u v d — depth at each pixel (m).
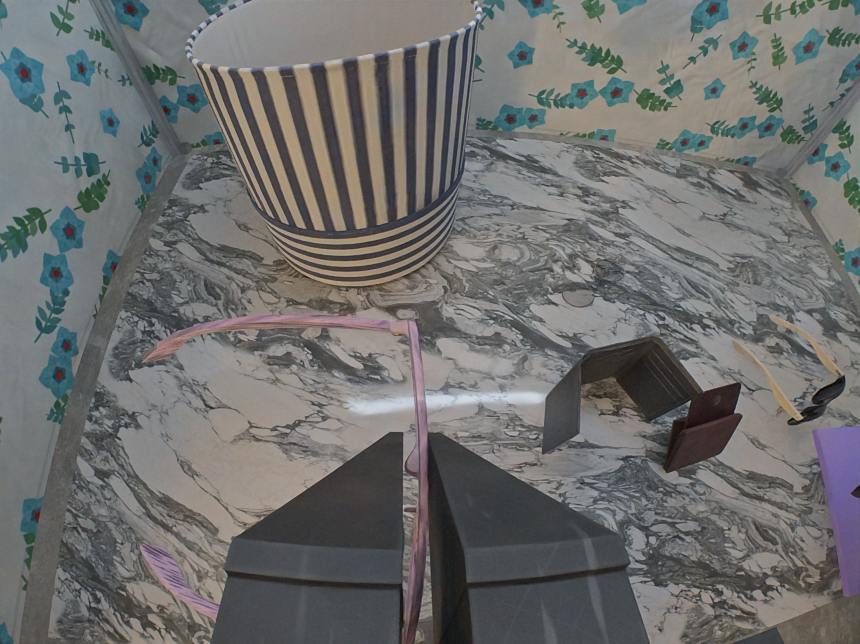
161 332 0.448
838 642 0.274
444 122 0.313
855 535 0.322
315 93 0.236
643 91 0.554
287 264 0.499
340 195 0.330
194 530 0.342
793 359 0.451
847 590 0.294
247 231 0.527
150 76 0.484
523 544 0.050
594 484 0.378
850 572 0.302
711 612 0.307
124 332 0.446
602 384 0.431
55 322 0.380
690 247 0.539
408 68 0.242
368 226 0.376
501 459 0.391
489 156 0.612
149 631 0.287
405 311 0.469
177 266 0.497
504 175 0.590
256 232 0.526
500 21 0.466
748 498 0.364
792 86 0.487
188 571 0.321
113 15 0.379
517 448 0.396
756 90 0.511
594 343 0.456
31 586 0.288
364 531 0.054
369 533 0.053
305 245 0.404
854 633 0.275
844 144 0.511
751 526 0.348
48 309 0.368
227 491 0.364
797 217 0.605
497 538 0.053
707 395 0.338
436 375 0.433
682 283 0.505
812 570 0.317
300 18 0.364
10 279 0.310
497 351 0.448
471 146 0.624
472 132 0.646
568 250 0.522
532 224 0.542
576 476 0.383
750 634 0.292
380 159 0.305
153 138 0.554
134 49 0.437
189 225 0.534
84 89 0.379
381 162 0.308
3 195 0.289
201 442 0.386
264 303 0.470
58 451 0.365
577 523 0.056
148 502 0.350
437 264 0.503
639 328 0.467
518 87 0.569
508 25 0.471
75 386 0.407
